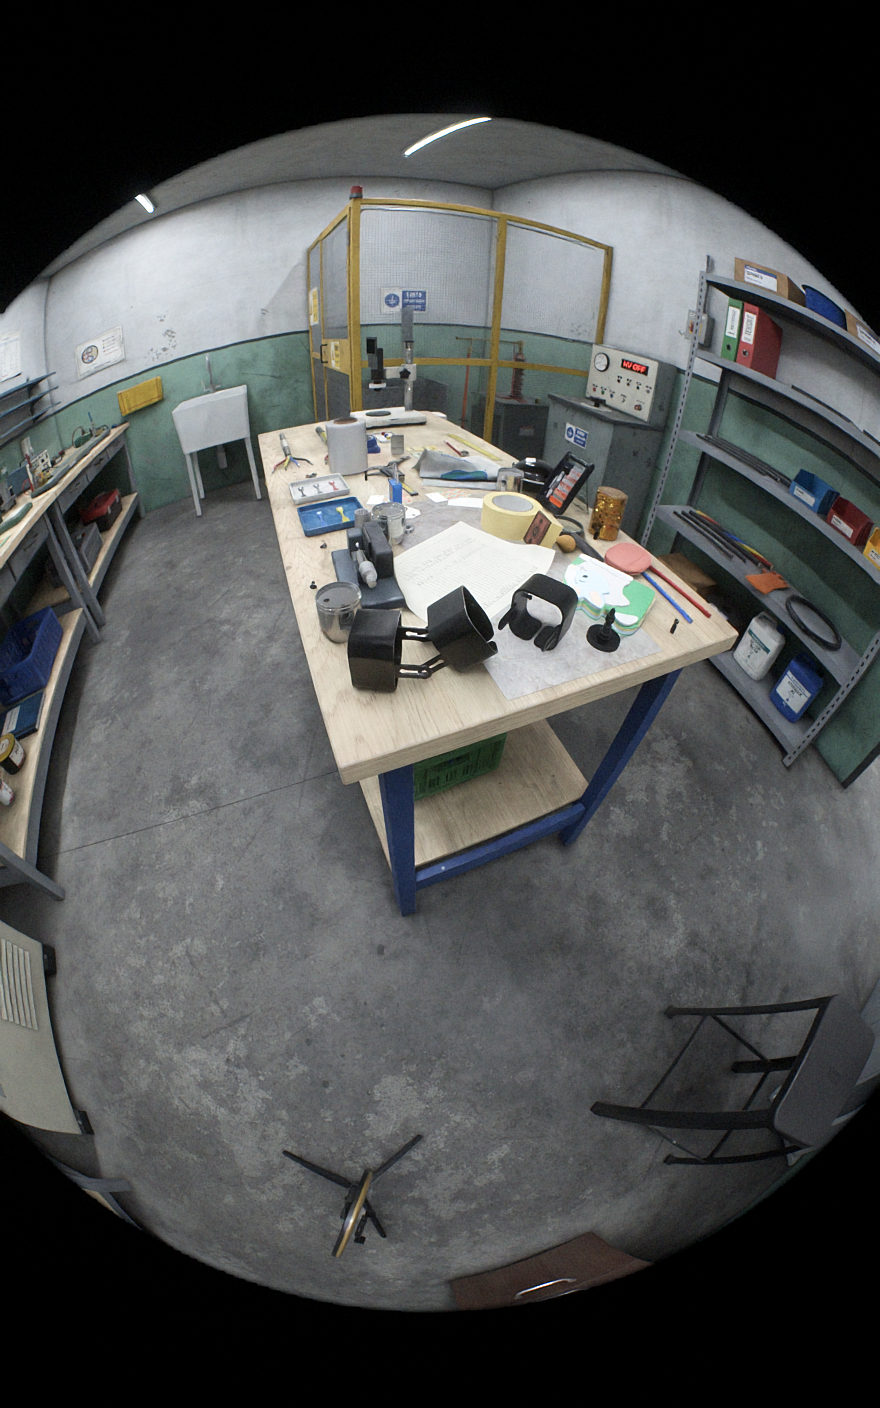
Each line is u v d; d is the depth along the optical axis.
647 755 1.503
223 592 2.110
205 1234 0.361
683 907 1.125
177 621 1.956
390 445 1.139
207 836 1.251
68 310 1.245
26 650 1.459
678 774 1.448
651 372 1.609
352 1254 0.437
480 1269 0.397
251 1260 0.319
